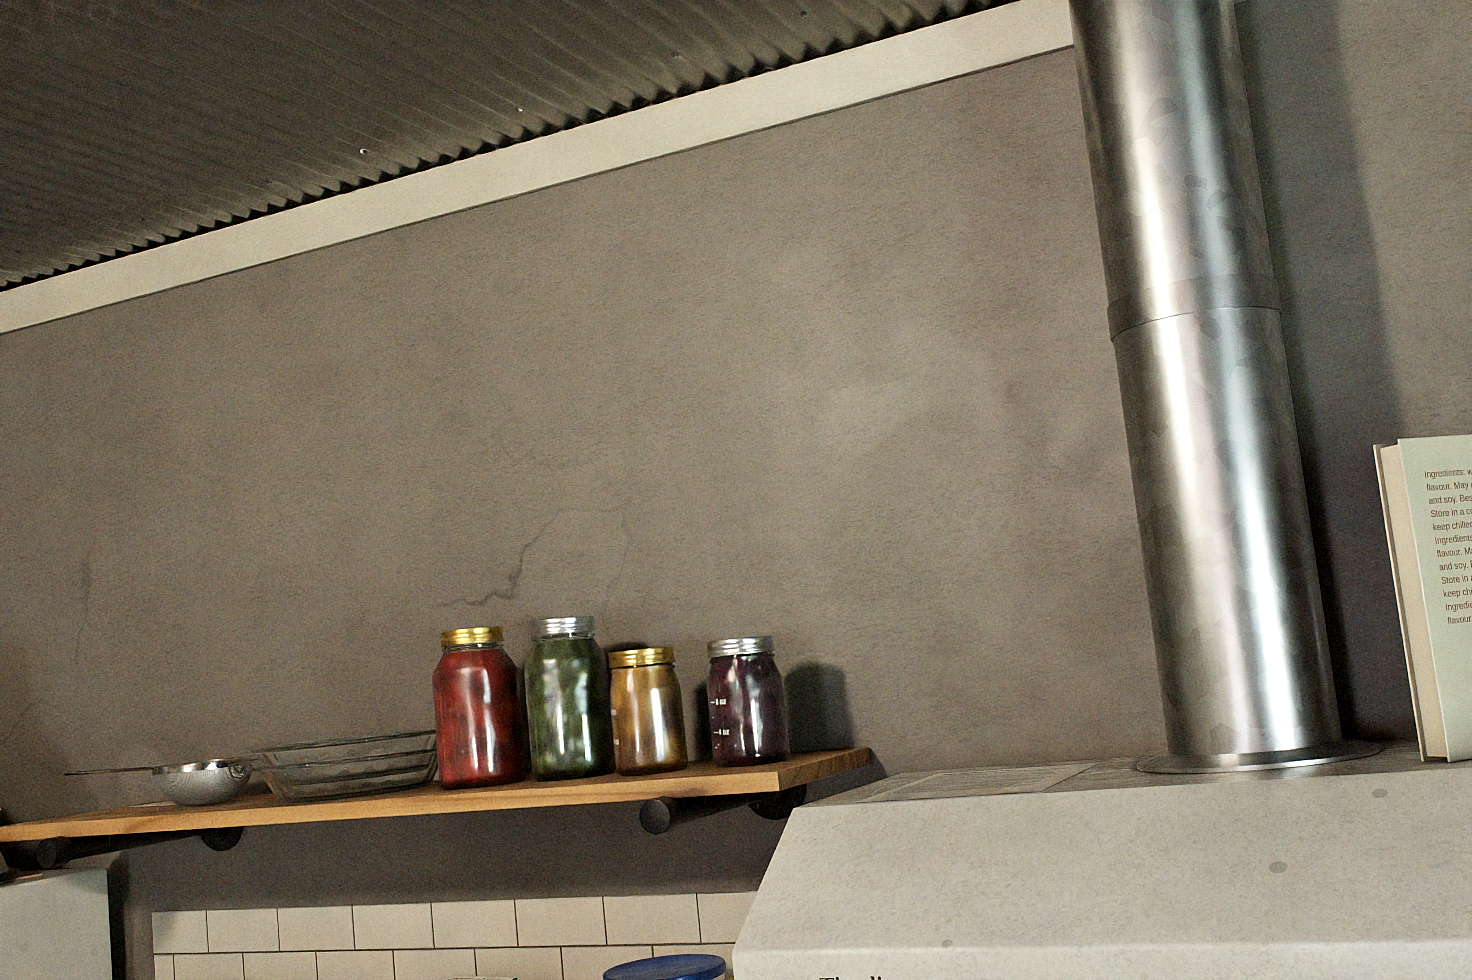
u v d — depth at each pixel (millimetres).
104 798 2122
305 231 2009
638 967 1625
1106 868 1144
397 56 1588
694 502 1749
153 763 2086
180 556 2089
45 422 2221
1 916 1895
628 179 1815
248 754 2014
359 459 1965
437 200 1919
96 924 2022
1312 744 1283
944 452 1622
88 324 2195
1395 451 1198
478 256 1903
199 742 2053
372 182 1974
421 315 1936
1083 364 1564
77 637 2165
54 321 2226
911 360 1645
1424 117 1438
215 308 2090
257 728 2010
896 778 1548
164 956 2053
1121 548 1535
